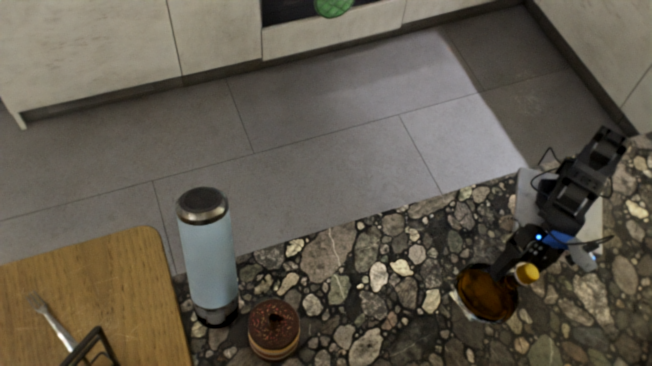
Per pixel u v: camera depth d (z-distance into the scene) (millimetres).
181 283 1118
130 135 2396
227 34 2313
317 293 1116
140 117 2444
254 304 1101
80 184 2270
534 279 917
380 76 2606
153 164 2328
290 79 2580
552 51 2712
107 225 2183
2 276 1092
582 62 2592
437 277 1142
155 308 1069
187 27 2222
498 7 2823
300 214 2233
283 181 2307
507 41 2737
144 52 2249
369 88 2568
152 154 2352
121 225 2185
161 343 1037
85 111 2450
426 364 1055
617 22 2286
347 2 2302
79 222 2186
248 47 2405
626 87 2329
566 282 1146
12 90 2190
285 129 2439
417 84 2588
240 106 2493
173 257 2125
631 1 2198
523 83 2608
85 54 2168
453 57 2677
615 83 2377
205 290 1000
